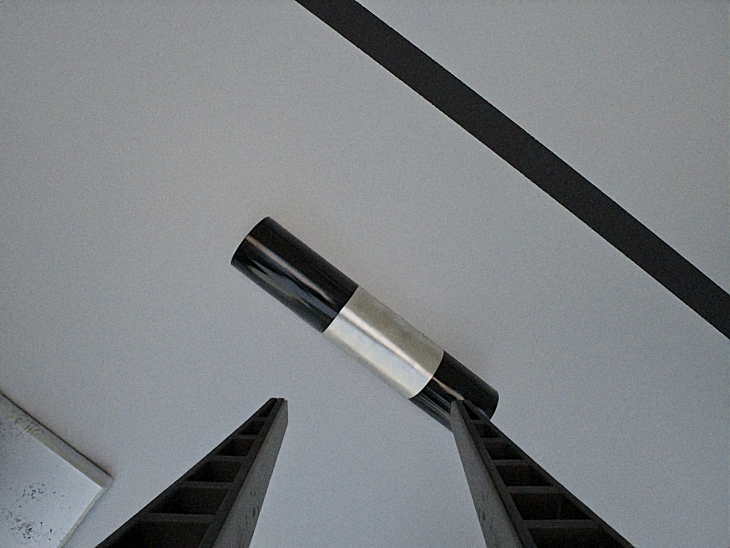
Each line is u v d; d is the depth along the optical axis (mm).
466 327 229
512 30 237
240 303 221
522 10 238
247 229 223
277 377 221
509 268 231
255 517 95
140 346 217
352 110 229
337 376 223
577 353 232
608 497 230
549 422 230
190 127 223
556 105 237
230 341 220
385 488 222
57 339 214
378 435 223
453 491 225
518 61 237
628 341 235
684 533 233
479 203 232
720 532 234
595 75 240
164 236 220
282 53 228
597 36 241
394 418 224
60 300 215
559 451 229
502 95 235
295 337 222
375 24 232
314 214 225
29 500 200
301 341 222
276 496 218
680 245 239
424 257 228
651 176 239
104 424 214
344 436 222
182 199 221
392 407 224
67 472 202
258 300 222
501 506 83
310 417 221
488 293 230
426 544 222
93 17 221
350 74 230
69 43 220
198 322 219
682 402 235
